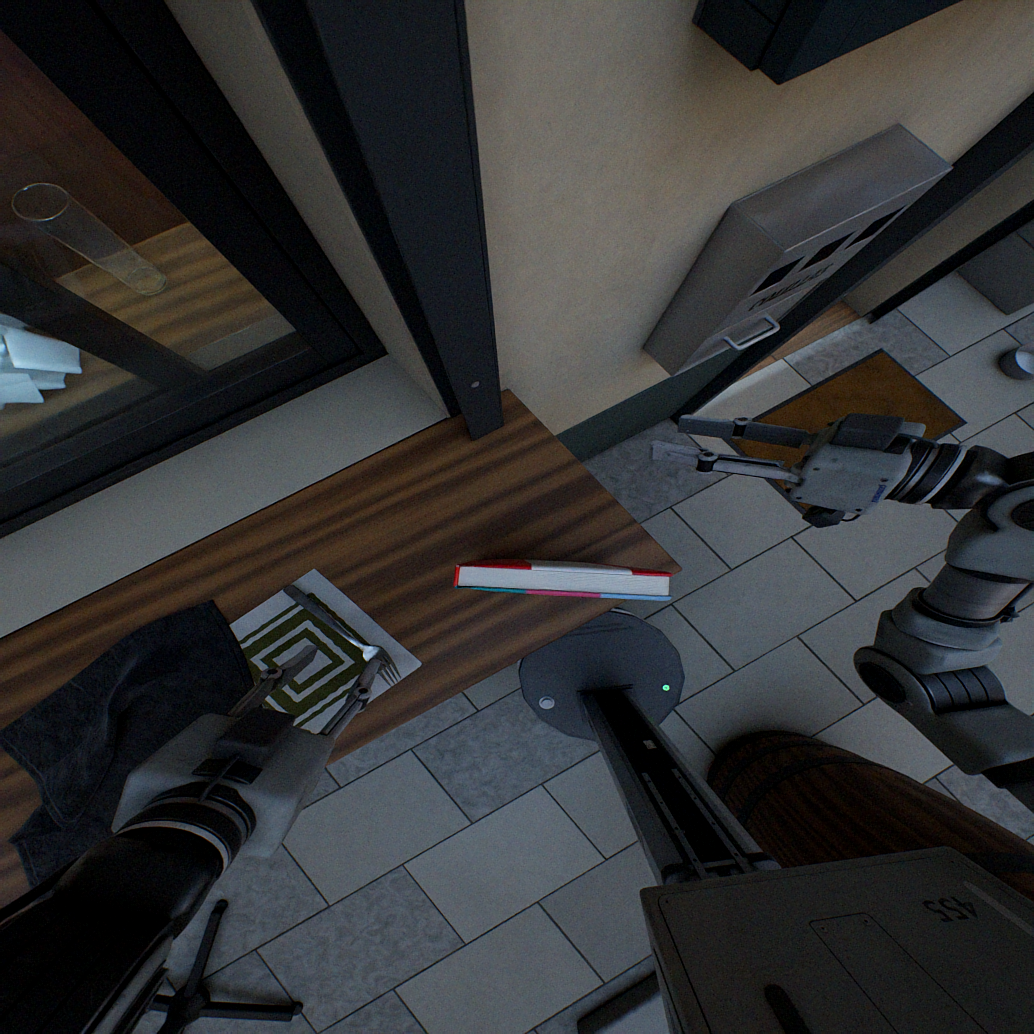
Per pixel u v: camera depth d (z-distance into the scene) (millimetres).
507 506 486
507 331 383
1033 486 242
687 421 412
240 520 485
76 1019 126
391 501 486
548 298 364
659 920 299
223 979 1277
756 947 271
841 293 770
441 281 214
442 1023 1265
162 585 470
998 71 382
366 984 1278
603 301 421
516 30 166
